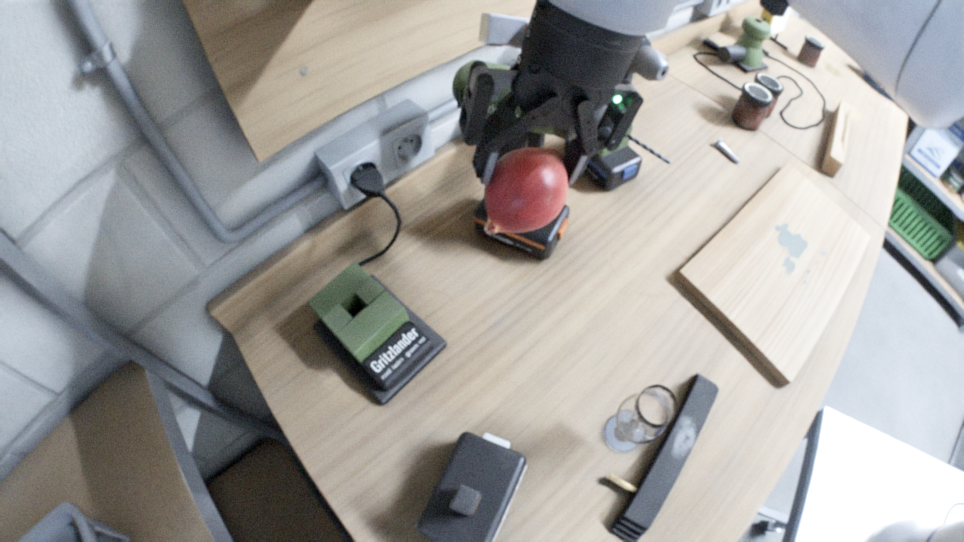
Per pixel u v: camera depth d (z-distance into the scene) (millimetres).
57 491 318
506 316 542
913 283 1531
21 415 323
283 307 557
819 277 534
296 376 502
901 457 430
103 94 258
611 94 294
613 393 481
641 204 638
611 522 400
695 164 689
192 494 345
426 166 613
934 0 65
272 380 498
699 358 498
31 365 316
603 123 344
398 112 515
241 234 458
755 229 586
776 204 614
